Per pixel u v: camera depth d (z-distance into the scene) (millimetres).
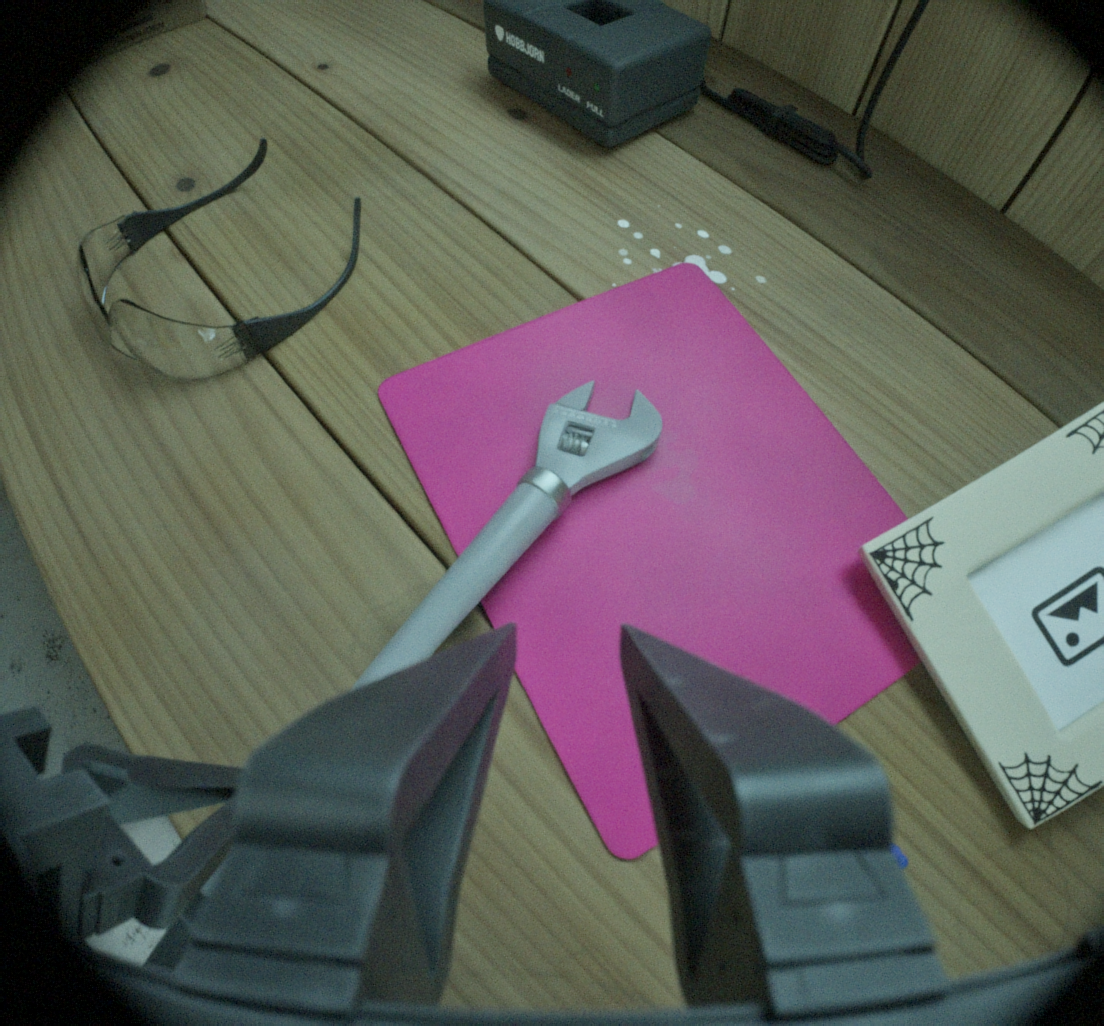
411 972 73
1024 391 338
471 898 218
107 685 241
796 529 288
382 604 264
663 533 283
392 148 401
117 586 260
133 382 307
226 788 182
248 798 64
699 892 91
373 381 314
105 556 266
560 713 247
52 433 292
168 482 283
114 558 265
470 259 354
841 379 331
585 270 355
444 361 318
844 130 437
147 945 273
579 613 265
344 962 54
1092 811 239
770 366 328
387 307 335
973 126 390
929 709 257
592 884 223
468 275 348
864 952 55
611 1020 53
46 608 346
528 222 370
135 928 276
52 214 365
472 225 366
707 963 77
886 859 65
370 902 59
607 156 402
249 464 290
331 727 77
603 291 348
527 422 305
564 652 257
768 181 401
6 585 350
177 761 171
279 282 340
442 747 84
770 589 274
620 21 368
